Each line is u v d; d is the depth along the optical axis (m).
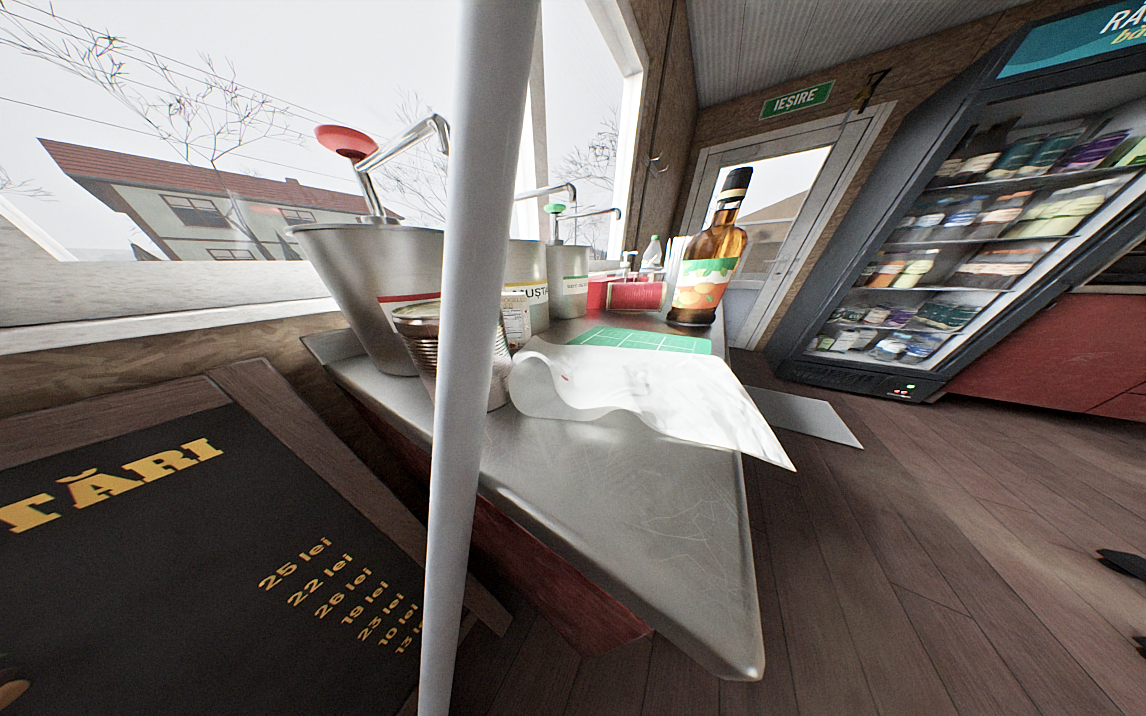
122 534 0.187
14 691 0.159
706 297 0.365
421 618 0.377
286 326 0.278
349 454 0.298
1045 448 0.969
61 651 0.170
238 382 0.229
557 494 0.114
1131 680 0.444
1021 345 0.994
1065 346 0.941
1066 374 0.971
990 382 1.088
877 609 0.542
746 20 0.969
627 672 0.468
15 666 0.159
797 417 1.192
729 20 0.967
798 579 0.596
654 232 1.536
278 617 0.254
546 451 0.141
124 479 0.188
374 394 0.211
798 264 1.652
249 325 0.254
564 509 0.107
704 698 0.438
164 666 0.202
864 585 0.582
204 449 0.217
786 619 0.531
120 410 0.184
